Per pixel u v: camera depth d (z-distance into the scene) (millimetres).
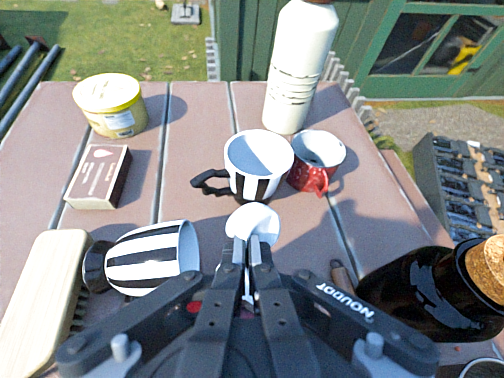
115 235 371
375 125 1721
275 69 425
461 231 1108
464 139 1697
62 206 401
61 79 1787
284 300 97
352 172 479
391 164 912
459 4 1405
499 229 1126
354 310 98
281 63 408
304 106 472
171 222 297
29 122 498
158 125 519
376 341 85
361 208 430
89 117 449
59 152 457
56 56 1961
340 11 1377
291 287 119
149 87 595
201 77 1926
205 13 2652
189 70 1973
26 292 274
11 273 330
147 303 103
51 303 269
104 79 468
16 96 1644
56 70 1849
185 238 346
